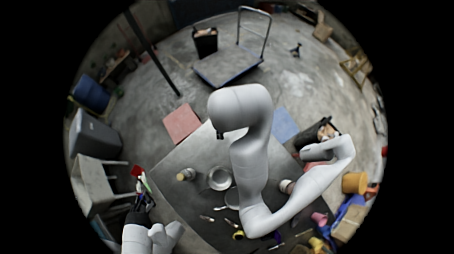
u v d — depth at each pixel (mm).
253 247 451
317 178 251
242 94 153
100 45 856
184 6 1430
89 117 786
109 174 1233
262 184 200
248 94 154
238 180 207
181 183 560
